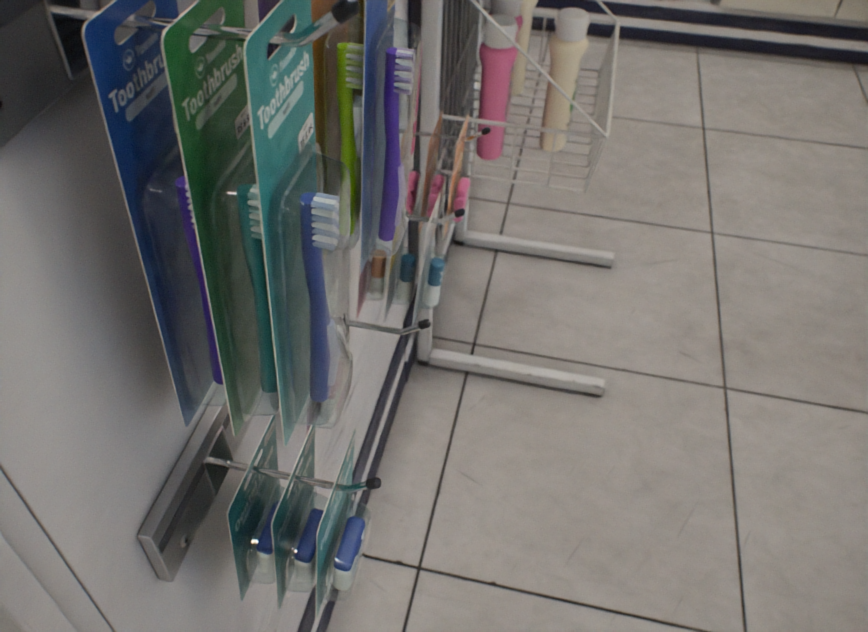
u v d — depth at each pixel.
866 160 1.656
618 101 1.831
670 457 1.084
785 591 0.941
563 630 0.903
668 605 0.926
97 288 0.320
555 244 1.390
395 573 0.952
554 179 1.587
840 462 1.082
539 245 1.387
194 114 0.258
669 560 0.969
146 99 0.276
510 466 1.069
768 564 0.967
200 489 0.441
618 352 1.231
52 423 0.304
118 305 0.338
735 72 1.949
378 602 0.924
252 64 0.230
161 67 0.281
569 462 1.075
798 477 1.062
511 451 1.088
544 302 1.315
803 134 1.732
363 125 0.390
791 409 1.150
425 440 1.100
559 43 0.880
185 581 0.465
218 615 0.533
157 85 0.281
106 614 0.374
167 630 0.451
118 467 0.362
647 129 1.738
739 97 1.854
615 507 1.024
